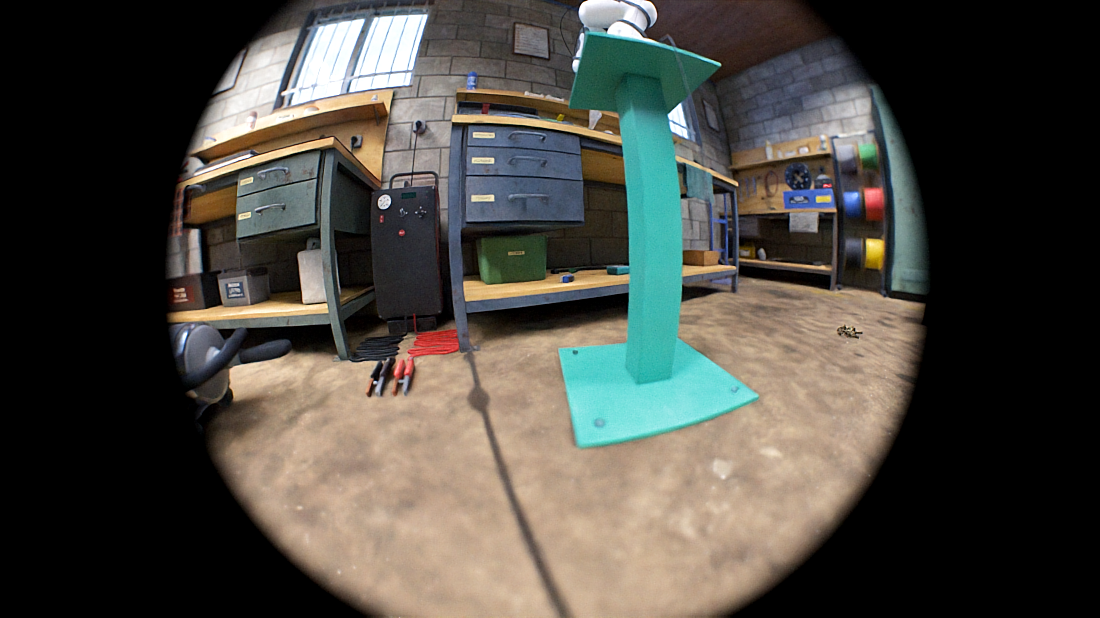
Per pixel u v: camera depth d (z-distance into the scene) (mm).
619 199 1754
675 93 493
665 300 516
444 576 119
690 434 350
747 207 2340
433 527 186
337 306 622
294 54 642
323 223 566
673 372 575
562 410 489
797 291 1291
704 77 388
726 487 208
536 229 1089
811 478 143
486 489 271
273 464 167
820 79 920
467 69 1207
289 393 375
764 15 813
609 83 497
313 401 383
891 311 487
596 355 736
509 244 1024
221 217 591
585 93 557
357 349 729
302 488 159
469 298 800
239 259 738
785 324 754
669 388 504
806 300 1031
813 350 486
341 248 1092
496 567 142
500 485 282
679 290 515
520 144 783
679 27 1412
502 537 188
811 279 1627
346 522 144
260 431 214
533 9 1266
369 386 491
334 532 121
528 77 1374
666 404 446
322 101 852
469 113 758
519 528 206
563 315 1241
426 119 1182
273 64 560
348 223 808
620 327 1013
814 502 107
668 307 519
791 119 1449
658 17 1348
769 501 151
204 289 404
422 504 220
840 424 195
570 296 937
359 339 846
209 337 182
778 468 195
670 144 469
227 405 211
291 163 465
